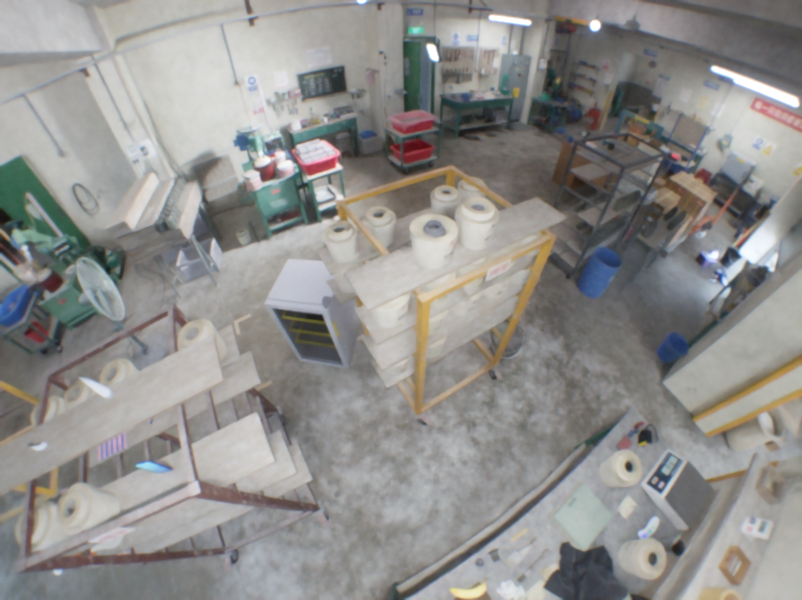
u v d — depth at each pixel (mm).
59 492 1539
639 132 4707
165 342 2705
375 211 1574
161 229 2389
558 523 1126
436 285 1262
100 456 1073
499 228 1353
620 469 1128
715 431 1879
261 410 1804
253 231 3867
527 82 5956
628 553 943
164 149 3411
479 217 1137
